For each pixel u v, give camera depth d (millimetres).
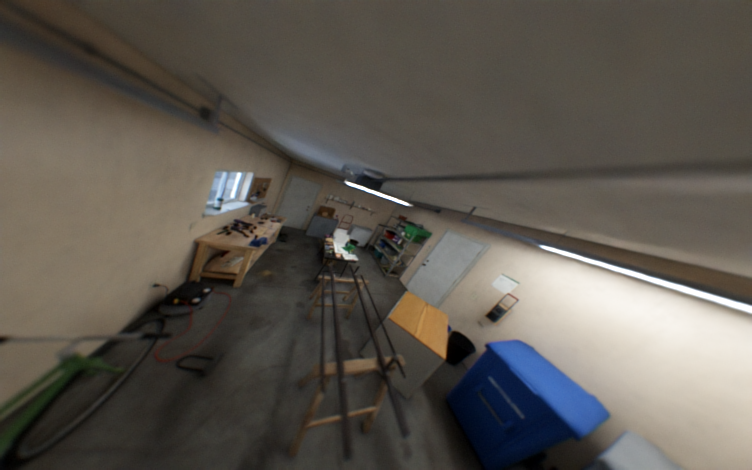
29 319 764
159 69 810
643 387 1157
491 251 2400
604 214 791
